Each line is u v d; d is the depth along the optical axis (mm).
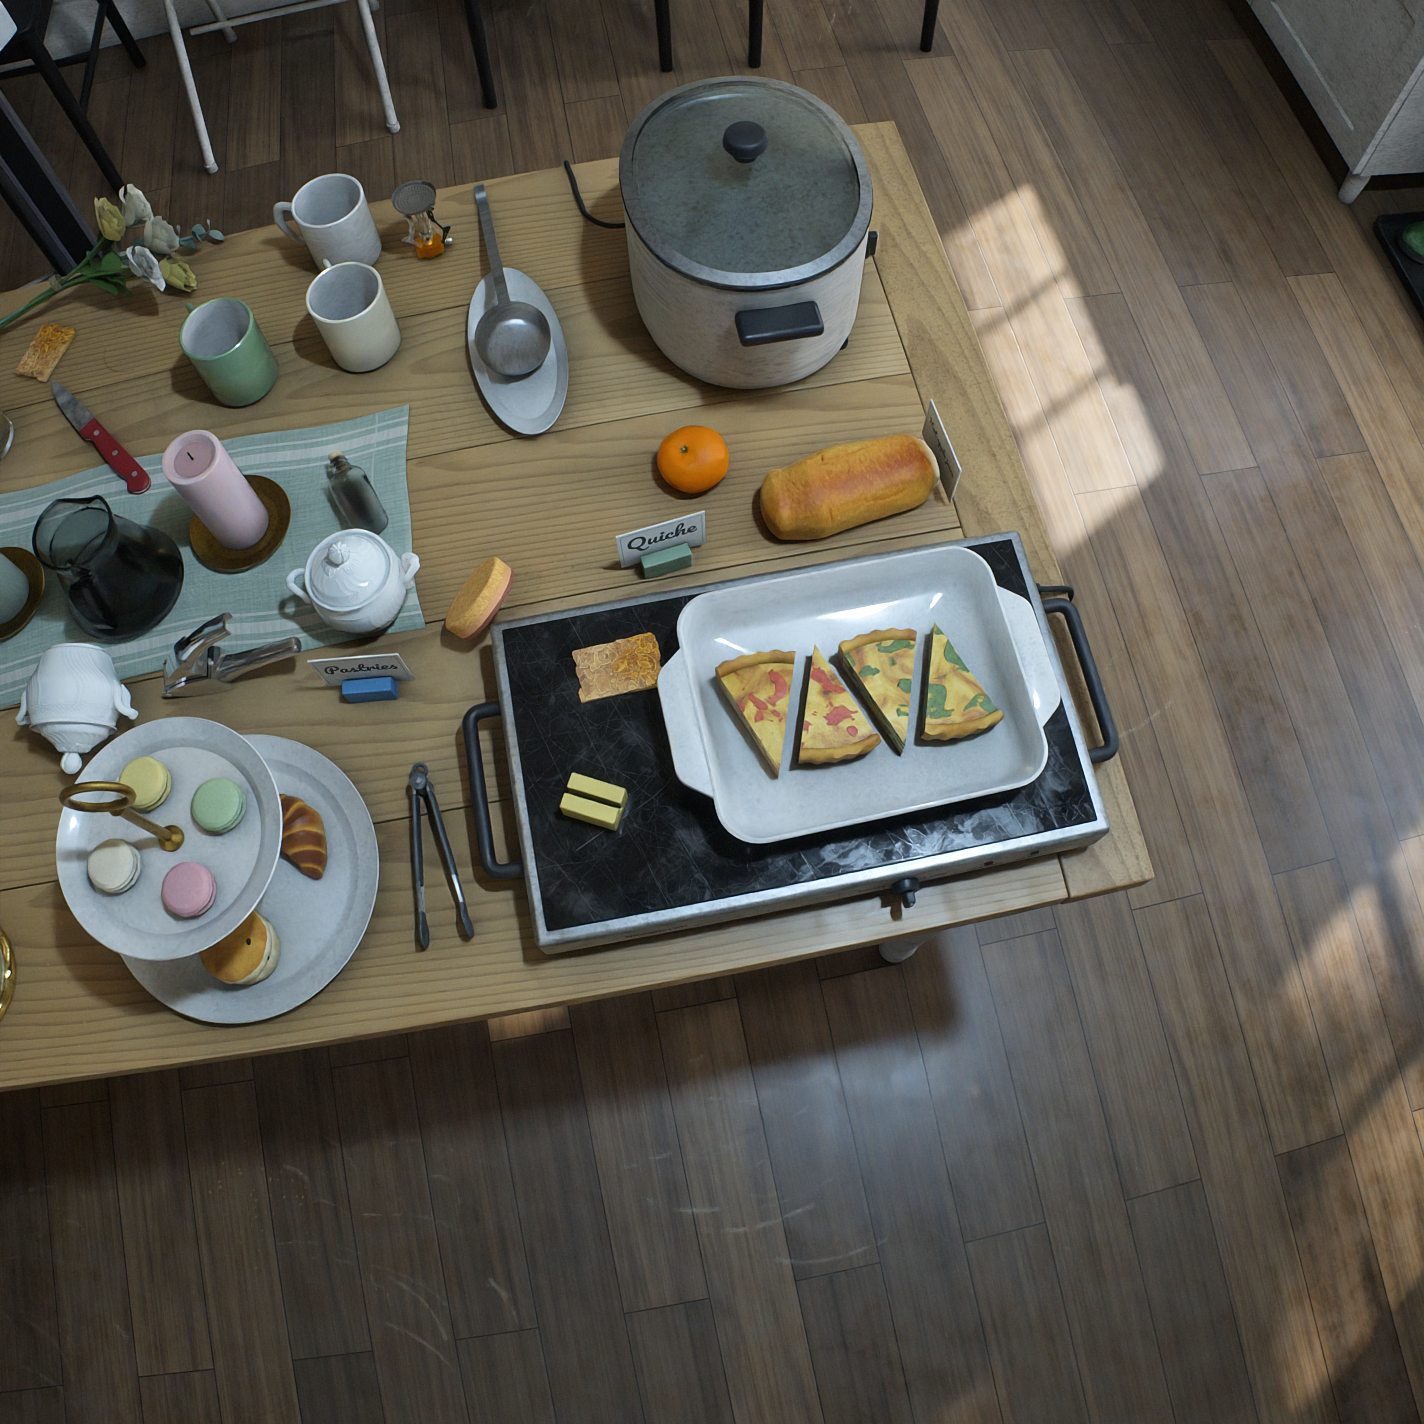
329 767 1059
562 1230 1618
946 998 1731
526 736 1018
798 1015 1725
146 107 2401
